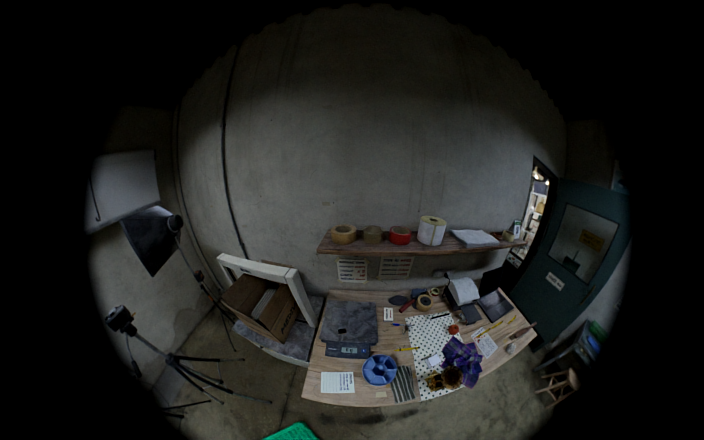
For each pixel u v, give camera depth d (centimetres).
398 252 47.7
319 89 39.9
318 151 52.8
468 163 49.4
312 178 57.8
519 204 52.9
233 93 33.8
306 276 82.8
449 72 29.4
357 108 44.3
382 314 66.1
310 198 61.7
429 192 57.5
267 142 50.2
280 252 76.2
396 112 44.0
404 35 21.2
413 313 64.5
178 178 54.0
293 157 53.8
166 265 44.1
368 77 36.9
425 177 54.9
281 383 52.9
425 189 57.1
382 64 32.9
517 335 23.0
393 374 31.7
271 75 33.2
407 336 51.1
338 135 49.7
